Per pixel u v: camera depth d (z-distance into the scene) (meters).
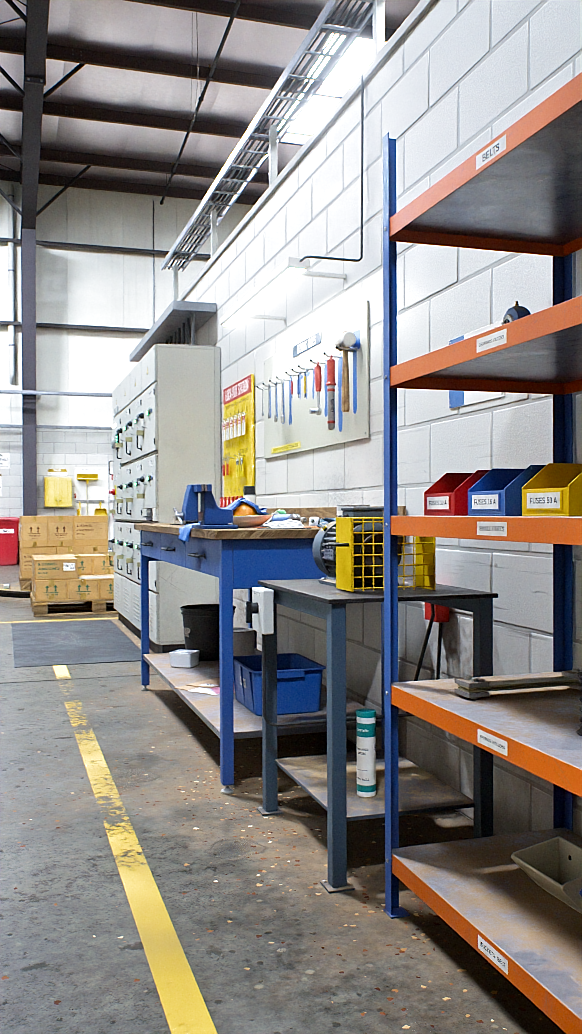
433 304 3.073
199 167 17.396
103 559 9.265
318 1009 1.772
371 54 14.051
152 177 17.719
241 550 3.133
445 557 3.004
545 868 1.974
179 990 1.843
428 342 3.113
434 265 3.063
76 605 9.476
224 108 15.313
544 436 2.450
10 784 3.250
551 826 2.435
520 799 2.578
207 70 14.221
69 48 13.587
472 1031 1.694
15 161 16.864
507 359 1.965
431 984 1.863
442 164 3.007
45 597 8.533
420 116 3.158
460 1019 1.734
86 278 17.787
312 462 4.292
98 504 17.887
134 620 6.933
